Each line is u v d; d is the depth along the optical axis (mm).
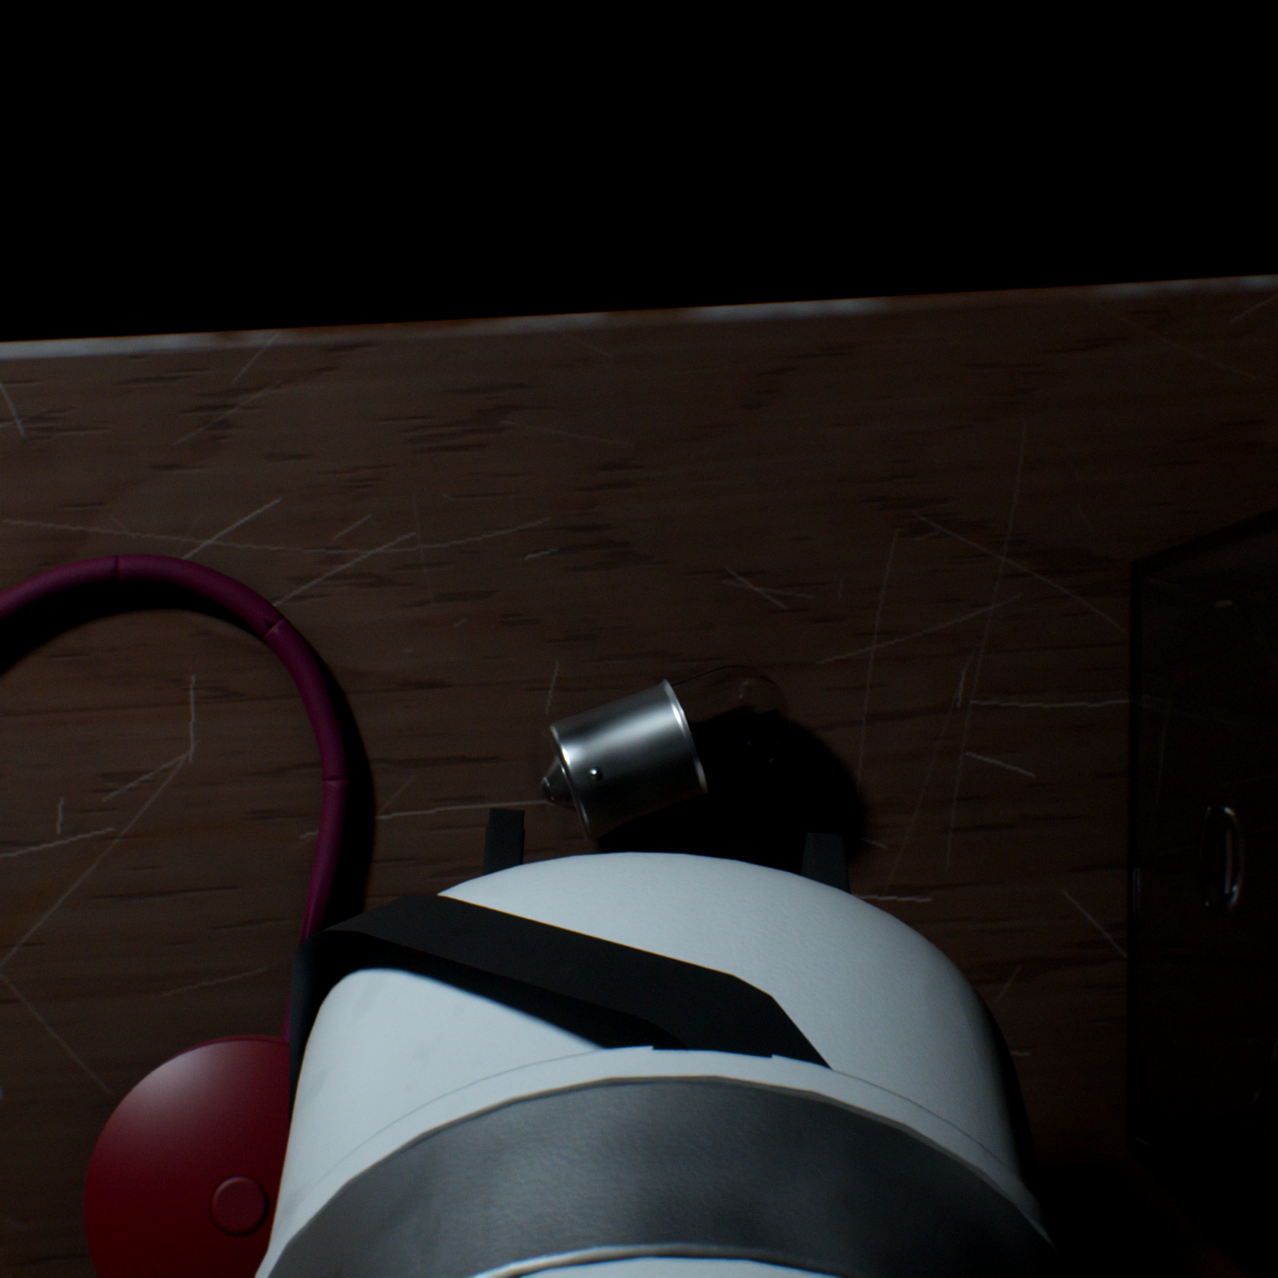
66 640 329
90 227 1071
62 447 330
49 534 329
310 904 325
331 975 266
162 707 329
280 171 1078
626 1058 212
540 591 333
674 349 336
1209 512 340
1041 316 340
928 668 336
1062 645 338
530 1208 199
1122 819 337
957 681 336
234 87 1079
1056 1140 334
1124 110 1105
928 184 1097
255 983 328
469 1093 214
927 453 338
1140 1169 334
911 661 336
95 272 1070
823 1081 212
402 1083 236
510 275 1082
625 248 1087
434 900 254
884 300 340
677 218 1089
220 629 330
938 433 338
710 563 335
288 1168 244
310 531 332
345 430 333
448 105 1085
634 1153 202
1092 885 336
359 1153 217
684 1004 218
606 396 335
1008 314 340
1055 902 336
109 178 1073
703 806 333
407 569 332
